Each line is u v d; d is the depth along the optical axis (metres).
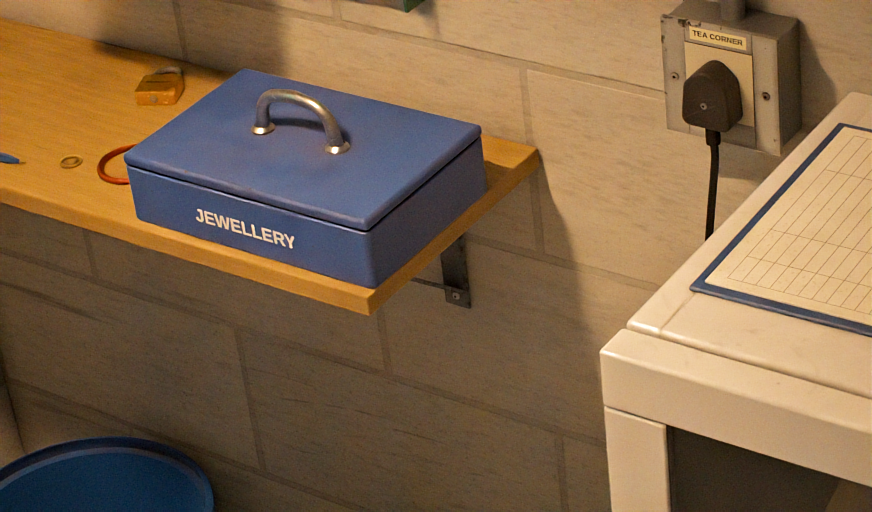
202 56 2.167
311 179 1.829
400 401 2.260
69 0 2.241
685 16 1.759
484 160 1.958
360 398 2.294
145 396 2.517
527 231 2.032
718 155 1.777
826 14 1.722
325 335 2.275
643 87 1.867
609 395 1.373
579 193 1.971
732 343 1.346
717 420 1.330
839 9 1.712
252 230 1.849
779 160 1.822
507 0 1.905
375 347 2.239
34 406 2.664
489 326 2.126
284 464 2.429
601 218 1.971
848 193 1.466
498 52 1.941
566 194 1.981
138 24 2.198
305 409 2.357
